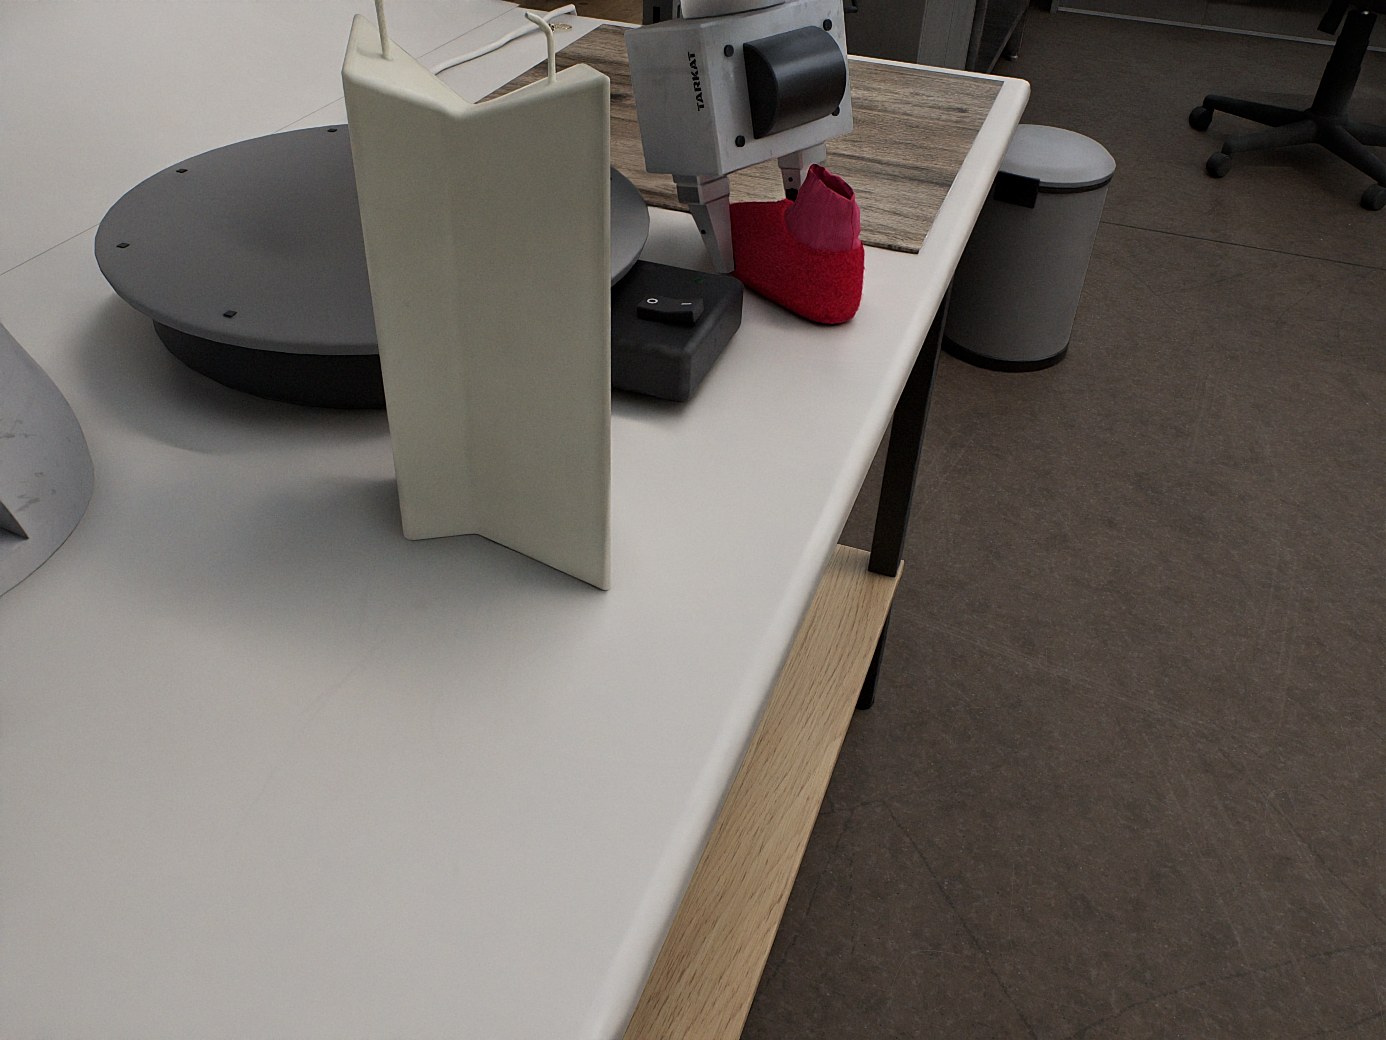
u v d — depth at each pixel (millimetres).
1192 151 3127
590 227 389
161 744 408
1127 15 4164
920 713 1479
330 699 428
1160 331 2314
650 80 646
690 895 1002
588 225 389
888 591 1326
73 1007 332
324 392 558
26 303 653
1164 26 4112
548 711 428
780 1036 1136
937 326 1155
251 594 471
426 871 372
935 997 1174
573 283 405
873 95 986
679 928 976
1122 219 2747
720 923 982
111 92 849
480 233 417
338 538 501
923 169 857
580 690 436
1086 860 1312
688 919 984
